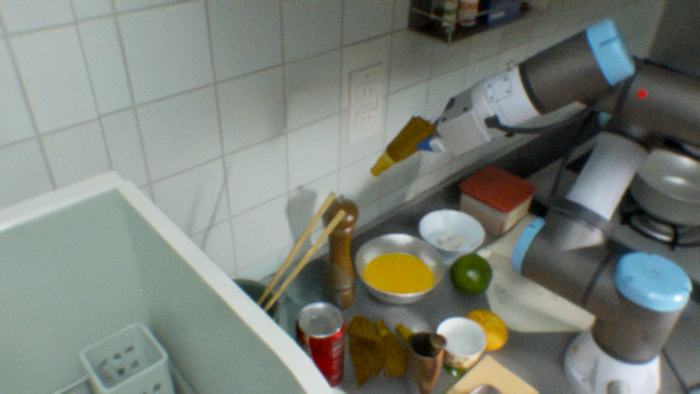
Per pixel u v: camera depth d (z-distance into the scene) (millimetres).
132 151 642
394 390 809
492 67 1083
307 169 855
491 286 989
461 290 941
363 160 939
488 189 1098
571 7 1190
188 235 753
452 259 1032
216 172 738
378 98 887
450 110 655
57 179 593
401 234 1098
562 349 882
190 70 646
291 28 717
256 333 371
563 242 781
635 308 713
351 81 828
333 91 819
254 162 775
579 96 580
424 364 725
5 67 513
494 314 893
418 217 1112
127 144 633
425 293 893
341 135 873
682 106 579
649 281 712
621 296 725
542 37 1163
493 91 610
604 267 750
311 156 848
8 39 505
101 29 559
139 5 574
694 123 575
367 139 921
